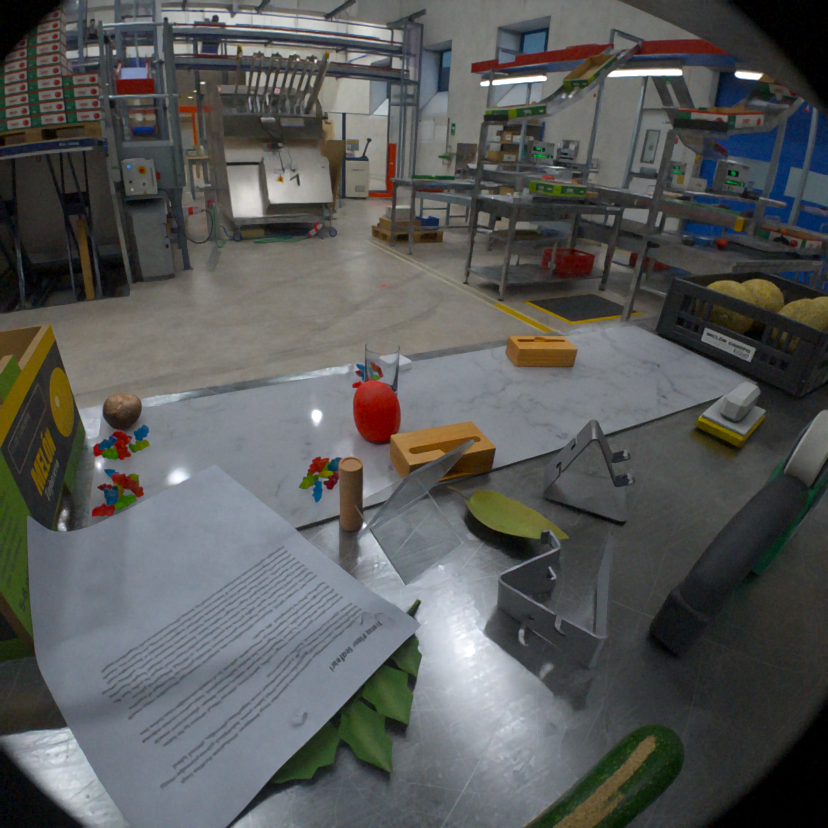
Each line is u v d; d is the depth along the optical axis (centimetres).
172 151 380.5
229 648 30.7
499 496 44.4
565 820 20.0
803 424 61.8
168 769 23.5
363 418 50.5
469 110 1055.2
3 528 27.4
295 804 22.7
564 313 368.7
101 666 28.4
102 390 228.6
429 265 490.8
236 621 32.6
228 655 30.3
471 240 413.0
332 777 24.2
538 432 56.2
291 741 25.0
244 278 415.7
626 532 42.4
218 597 34.3
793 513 30.8
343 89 1684.9
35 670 27.4
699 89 579.7
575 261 423.6
